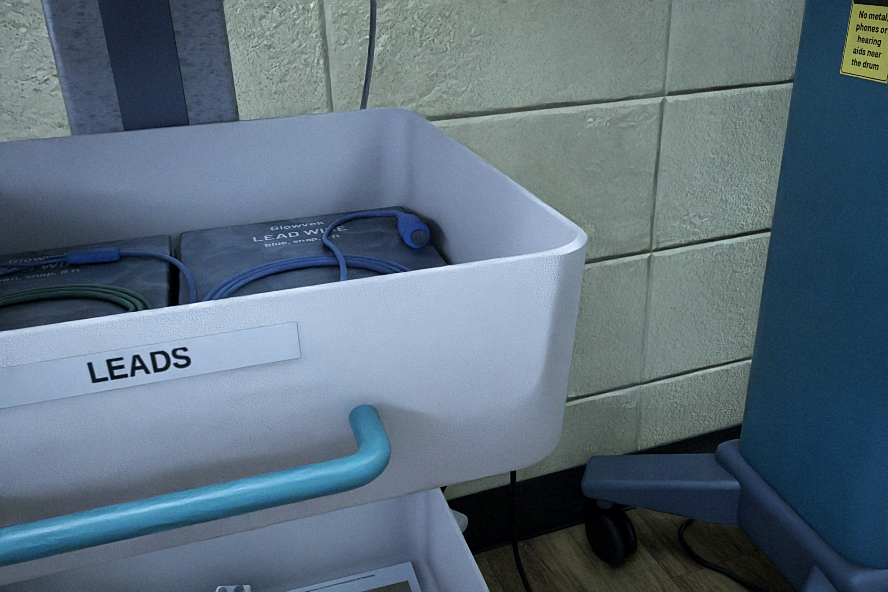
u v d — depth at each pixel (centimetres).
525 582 100.2
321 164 53.0
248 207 52.5
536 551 111.8
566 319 29.8
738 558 109.4
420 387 28.8
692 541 112.7
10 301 41.0
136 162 49.5
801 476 86.7
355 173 53.9
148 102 49.2
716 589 104.3
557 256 28.1
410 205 54.1
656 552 110.9
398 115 52.9
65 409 24.9
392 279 26.5
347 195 54.3
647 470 103.4
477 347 28.8
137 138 49.0
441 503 60.9
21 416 24.6
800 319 83.4
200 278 43.7
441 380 28.9
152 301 41.1
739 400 119.6
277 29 76.6
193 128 49.8
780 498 90.8
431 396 29.1
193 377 25.8
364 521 65.9
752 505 94.3
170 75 49.0
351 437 28.9
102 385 24.9
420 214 51.8
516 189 35.5
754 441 94.8
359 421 27.5
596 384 108.4
